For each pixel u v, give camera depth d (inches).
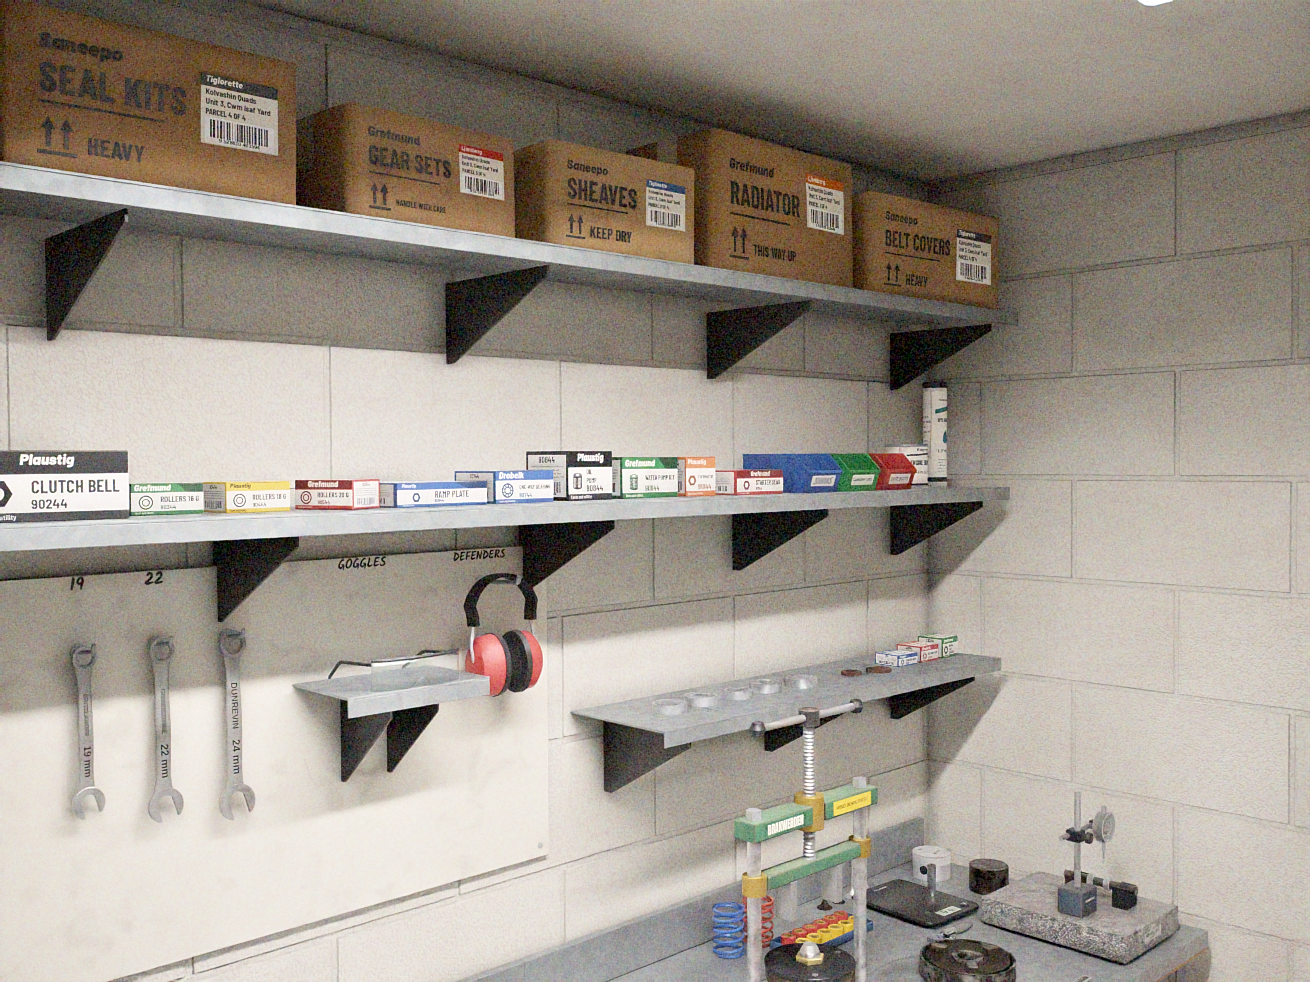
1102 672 105.38
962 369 114.47
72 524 53.88
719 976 89.60
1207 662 99.06
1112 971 90.03
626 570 90.59
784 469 93.43
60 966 63.13
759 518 96.31
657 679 92.91
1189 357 99.55
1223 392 97.70
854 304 99.14
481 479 74.36
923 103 90.50
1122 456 103.72
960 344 107.48
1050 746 109.00
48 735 62.57
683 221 79.48
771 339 101.40
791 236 87.76
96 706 64.18
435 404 78.92
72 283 59.95
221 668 68.82
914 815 116.50
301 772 72.28
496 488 73.36
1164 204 100.71
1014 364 110.68
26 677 61.82
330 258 73.65
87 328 64.20
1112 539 104.50
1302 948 94.52
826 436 106.53
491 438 81.99
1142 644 102.84
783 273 87.29
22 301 61.91
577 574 87.33
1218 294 97.82
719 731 83.82
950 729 116.25
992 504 112.58
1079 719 107.00
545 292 84.99
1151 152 101.52
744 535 97.47
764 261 85.82
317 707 72.93
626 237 76.30
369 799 75.44
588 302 87.69
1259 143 95.35
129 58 55.32
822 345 106.00
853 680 98.24
